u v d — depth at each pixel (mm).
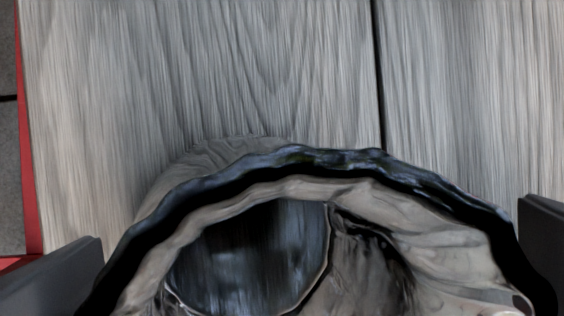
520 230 106
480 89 284
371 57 279
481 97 284
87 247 107
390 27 276
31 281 87
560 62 284
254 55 275
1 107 977
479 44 280
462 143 288
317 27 274
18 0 264
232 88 277
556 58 283
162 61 273
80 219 283
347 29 275
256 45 274
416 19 276
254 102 279
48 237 283
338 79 279
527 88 285
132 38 270
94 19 267
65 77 271
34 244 891
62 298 96
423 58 280
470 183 292
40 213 282
